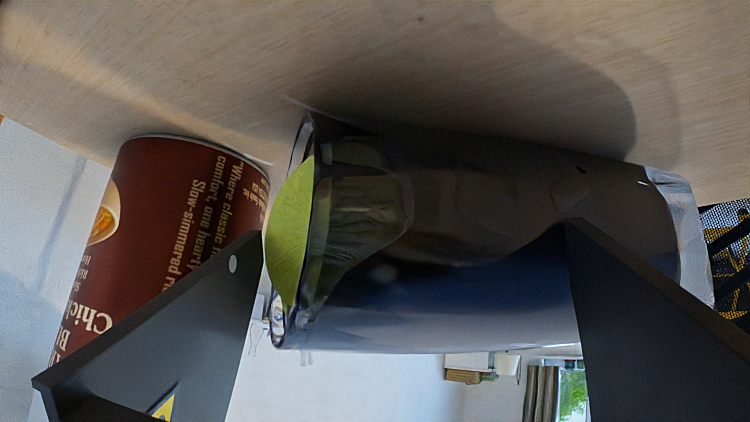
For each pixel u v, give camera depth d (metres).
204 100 0.129
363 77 0.098
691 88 0.061
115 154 0.199
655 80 0.064
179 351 0.070
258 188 0.163
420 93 0.097
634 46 0.060
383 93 0.102
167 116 0.145
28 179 1.287
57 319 1.220
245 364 1.658
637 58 0.062
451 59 0.083
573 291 0.068
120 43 0.111
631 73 0.066
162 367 0.065
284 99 0.117
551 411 2.475
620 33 0.059
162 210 0.142
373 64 0.093
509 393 2.925
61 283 1.266
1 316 1.108
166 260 0.133
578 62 0.070
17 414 1.034
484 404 3.054
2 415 1.004
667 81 0.063
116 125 0.165
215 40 0.100
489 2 0.066
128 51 0.113
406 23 0.078
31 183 1.290
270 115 0.127
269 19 0.089
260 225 0.164
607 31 0.060
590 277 0.060
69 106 0.159
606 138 0.088
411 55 0.086
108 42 0.112
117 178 0.159
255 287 0.107
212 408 0.078
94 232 0.152
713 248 0.269
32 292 1.194
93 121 0.167
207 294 0.082
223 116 0.135
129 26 0.103
